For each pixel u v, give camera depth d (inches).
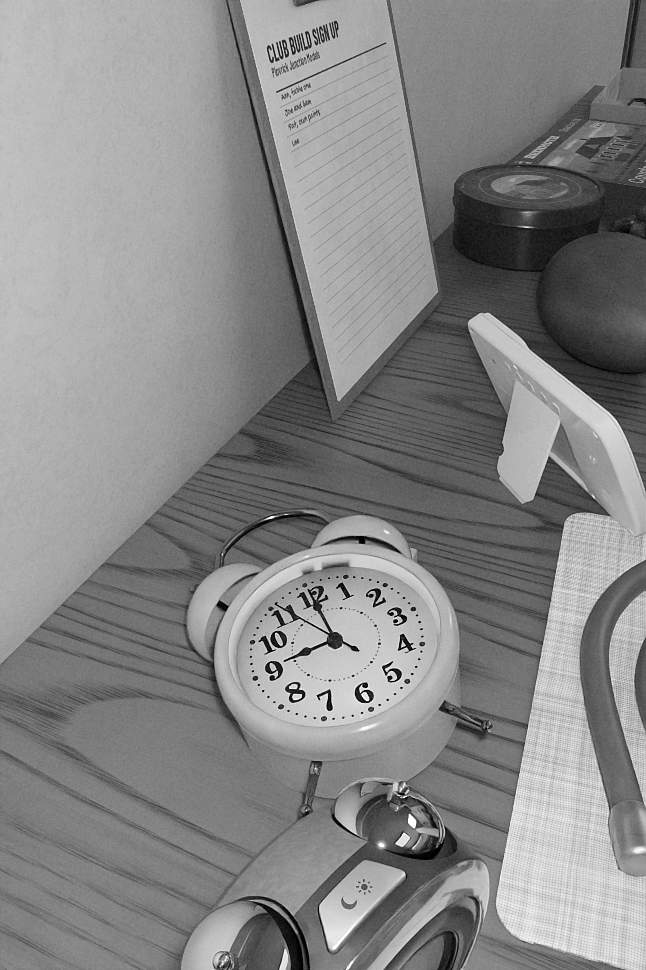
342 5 25.04
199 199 22.28
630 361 25.81
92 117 18.07
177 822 15.57
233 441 25.28
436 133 36.42
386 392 27.33
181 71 20.32
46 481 19.62
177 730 17.18
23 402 18.34
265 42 21.83
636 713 17.18
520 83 45.87
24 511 19.20
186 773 16.39
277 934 9.28
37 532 19.76
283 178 22.91
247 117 23.32
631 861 14.13
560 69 52.97
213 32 21.05
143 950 13.74
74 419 19.98
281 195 22.87
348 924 9.17
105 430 21.12
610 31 63.98
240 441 25.28
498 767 16.38
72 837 15.35
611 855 14.79
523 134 48.83
